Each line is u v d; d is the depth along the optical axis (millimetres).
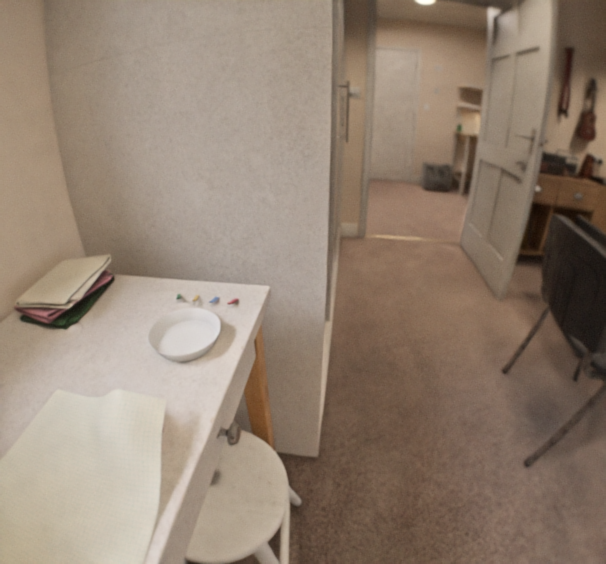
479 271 2222
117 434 266
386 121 4433
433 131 4385
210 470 376
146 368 401
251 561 709
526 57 1381
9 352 402
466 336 1582
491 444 1013
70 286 494
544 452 848
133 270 740
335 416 1185
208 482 368
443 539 737
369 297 1931
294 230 633
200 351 412
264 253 668
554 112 1970
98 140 586
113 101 541
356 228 2725
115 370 394
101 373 386
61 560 173
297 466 997
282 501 507
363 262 2343
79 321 486
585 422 1013
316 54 468
